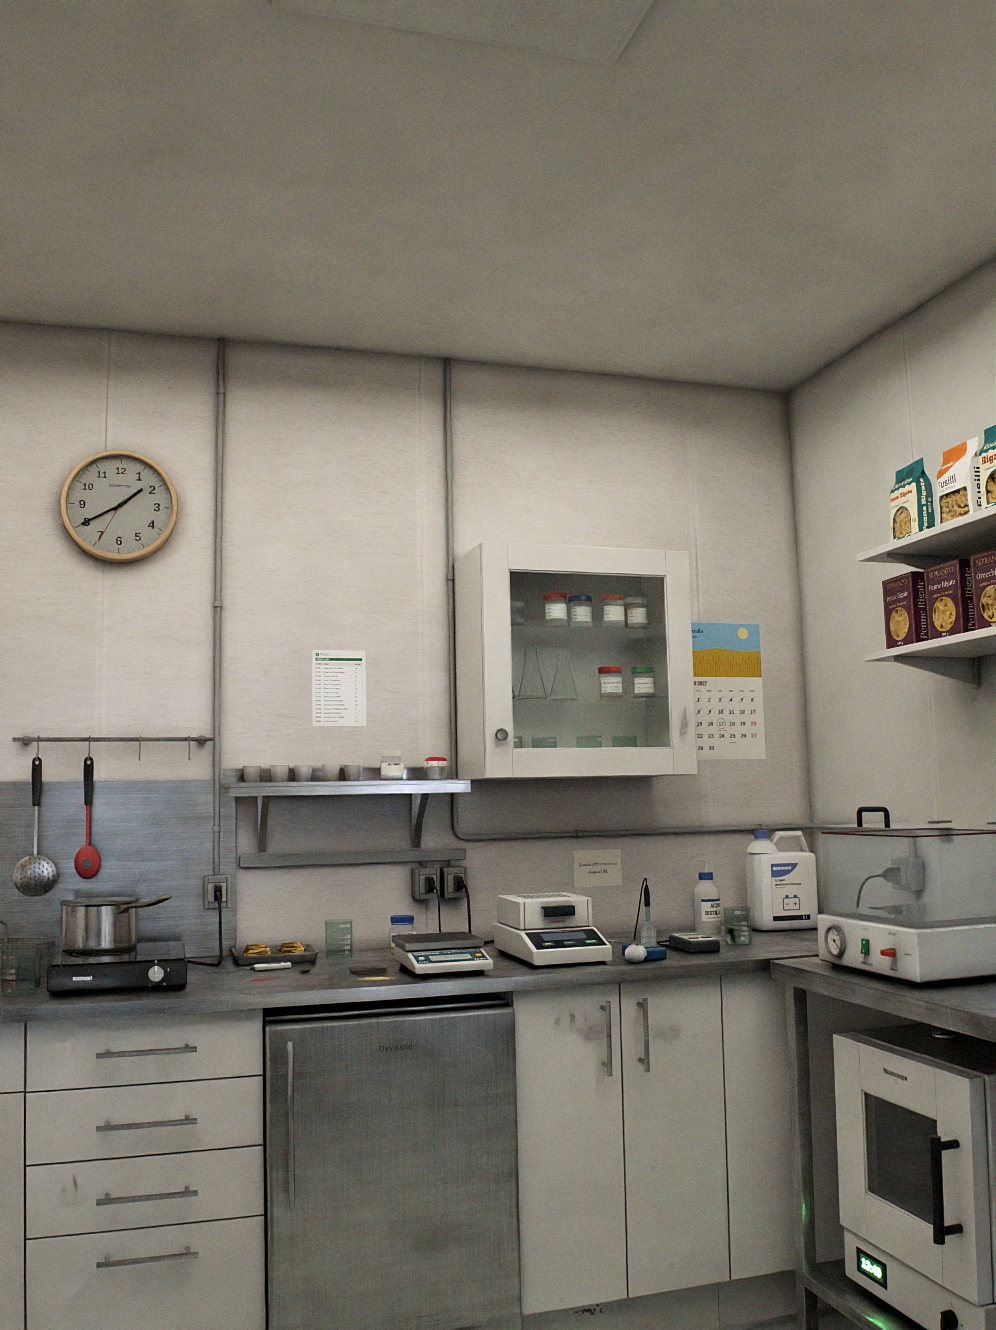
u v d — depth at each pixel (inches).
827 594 132.50
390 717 121.79
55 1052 87.37
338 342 123.12
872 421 124.15
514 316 117.41
